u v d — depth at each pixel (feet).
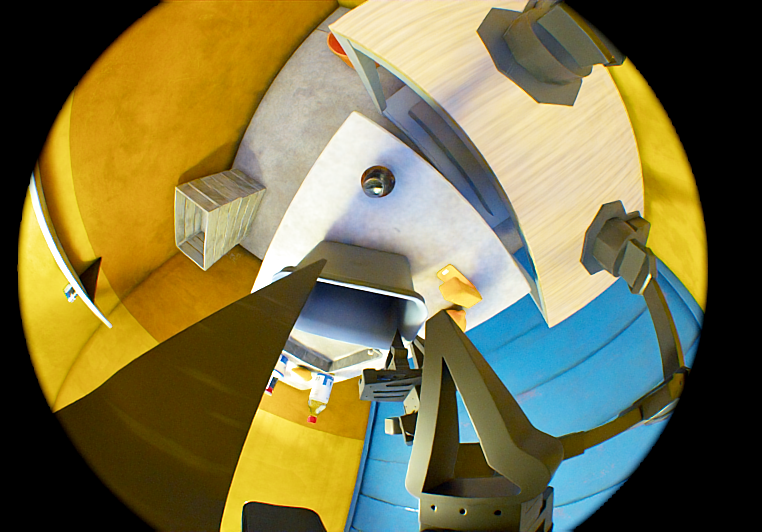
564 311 1.165
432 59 0.460
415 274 1.197
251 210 3.859
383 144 0.778
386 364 0.816
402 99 2.083
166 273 2.979
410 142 2.877
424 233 1.022
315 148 3.182
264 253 4.999
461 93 0.548
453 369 0.173
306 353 2.041
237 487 1.218
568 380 1.280
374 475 2.392
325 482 2.141
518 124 0.554
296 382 3.165
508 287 1.125
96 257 0.974
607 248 0.588
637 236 0.353
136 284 2.235
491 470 0.228
